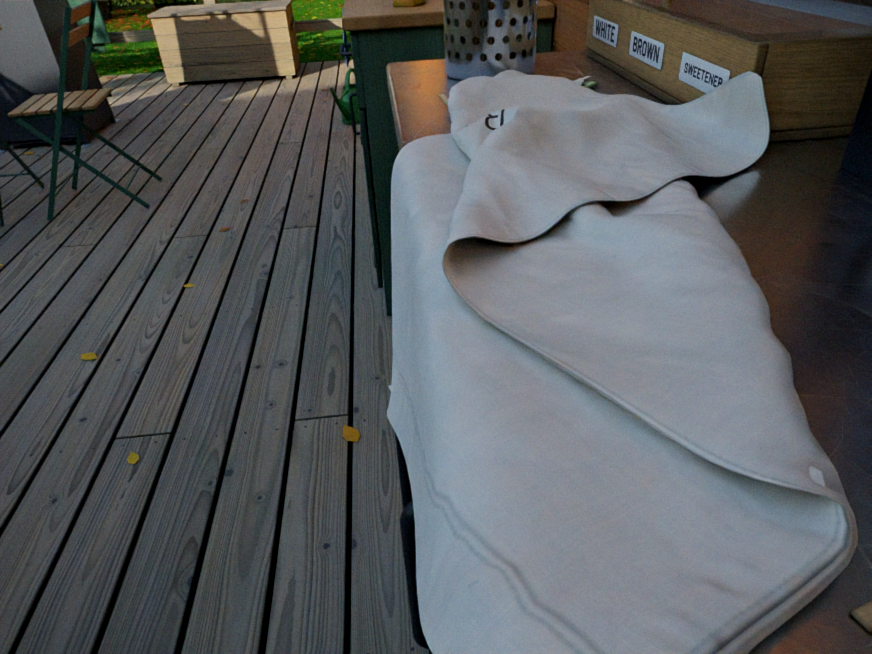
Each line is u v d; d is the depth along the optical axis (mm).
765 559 162
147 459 1479
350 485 1549
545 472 195
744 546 168
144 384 1723
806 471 180
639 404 211
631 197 358
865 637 152
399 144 535
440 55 1555
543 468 197
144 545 1273
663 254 293
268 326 1944
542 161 411
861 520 180
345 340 1862
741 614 148
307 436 1522
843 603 159
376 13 1496
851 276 295
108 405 1654
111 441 1549
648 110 521
